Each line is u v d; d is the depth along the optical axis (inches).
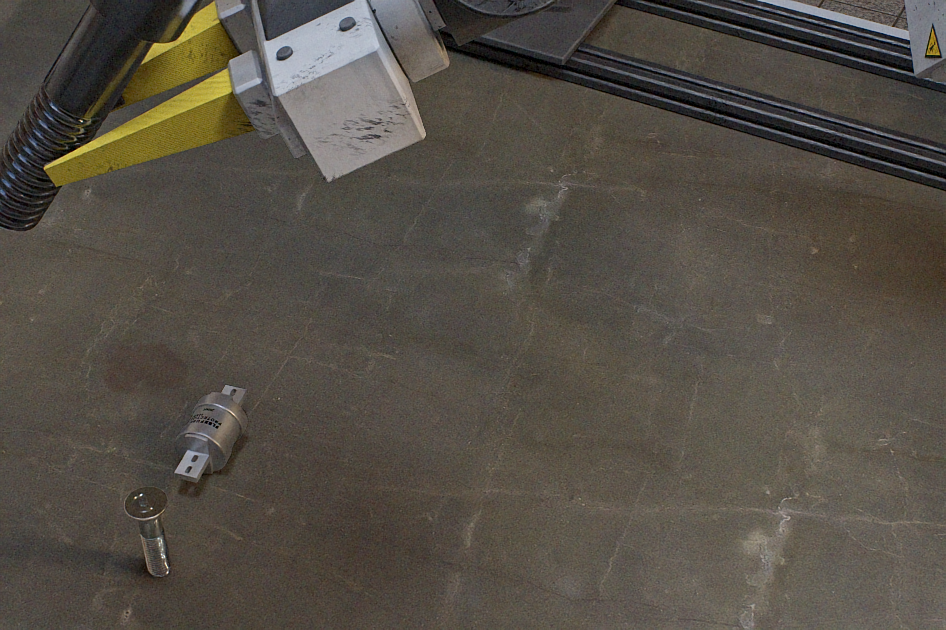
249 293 43.01
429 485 38.61
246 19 28.45
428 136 47.15
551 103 48.05
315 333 42.00
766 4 49.70
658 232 44.28
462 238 44.27
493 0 24.53
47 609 36.47
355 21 26.03
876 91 48.14
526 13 24.56
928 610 36.01
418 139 26.58
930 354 41.11
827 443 39.24
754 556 37.07
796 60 49.20
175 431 39.88
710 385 40.55
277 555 37.34
